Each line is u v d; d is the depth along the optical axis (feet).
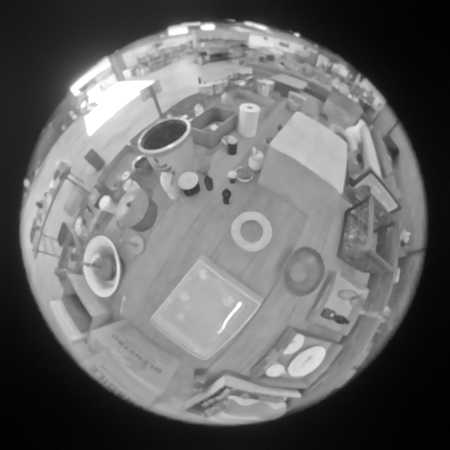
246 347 1.835
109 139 7.274
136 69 12.506
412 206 3.186
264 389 1.221
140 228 2.273
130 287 2.163
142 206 2.125
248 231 2.415
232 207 2.541
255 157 2.360
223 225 2.455
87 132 8.596
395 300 2.633
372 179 1.661
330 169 1.586
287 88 3.358
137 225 2.136
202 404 1.054
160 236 2.428
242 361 1.736
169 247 2.371
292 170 1.811
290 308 2.016
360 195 2.099
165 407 2.273
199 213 2.528
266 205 2.537
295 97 2.906
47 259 4.712
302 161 1.615
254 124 2.677
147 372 1.000
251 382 1.414
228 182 2.684
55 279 4.343
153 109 7.916
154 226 2.480
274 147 1.688
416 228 2.525
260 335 1.899
